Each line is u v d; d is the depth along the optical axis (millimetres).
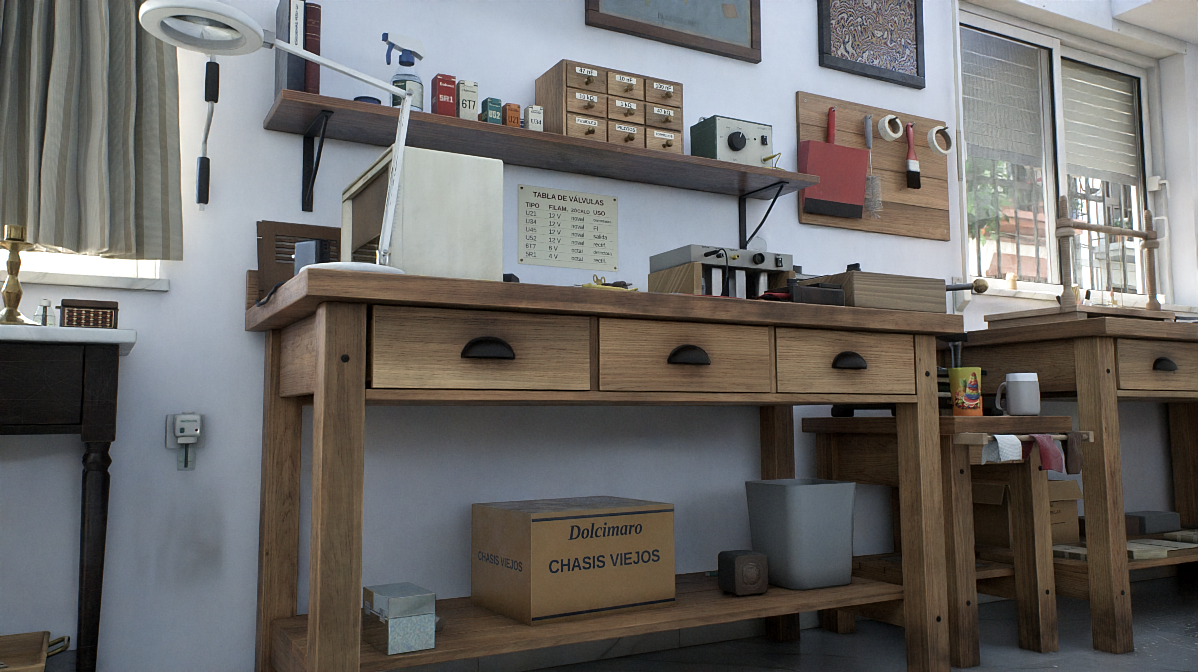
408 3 2283
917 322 2105
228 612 1965
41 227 1751
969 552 2321
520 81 2416
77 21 1843
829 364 2025
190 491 1950
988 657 2382
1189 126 3957
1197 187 3947
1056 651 2445
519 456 2322
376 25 2238
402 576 2152
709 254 2089
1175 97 4003
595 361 1744
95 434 1604
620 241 2523
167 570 1917
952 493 2314
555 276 2416
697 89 2698
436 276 1712
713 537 2588
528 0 2449
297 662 1672
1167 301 3959
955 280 3156
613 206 2520
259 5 2108
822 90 2942
